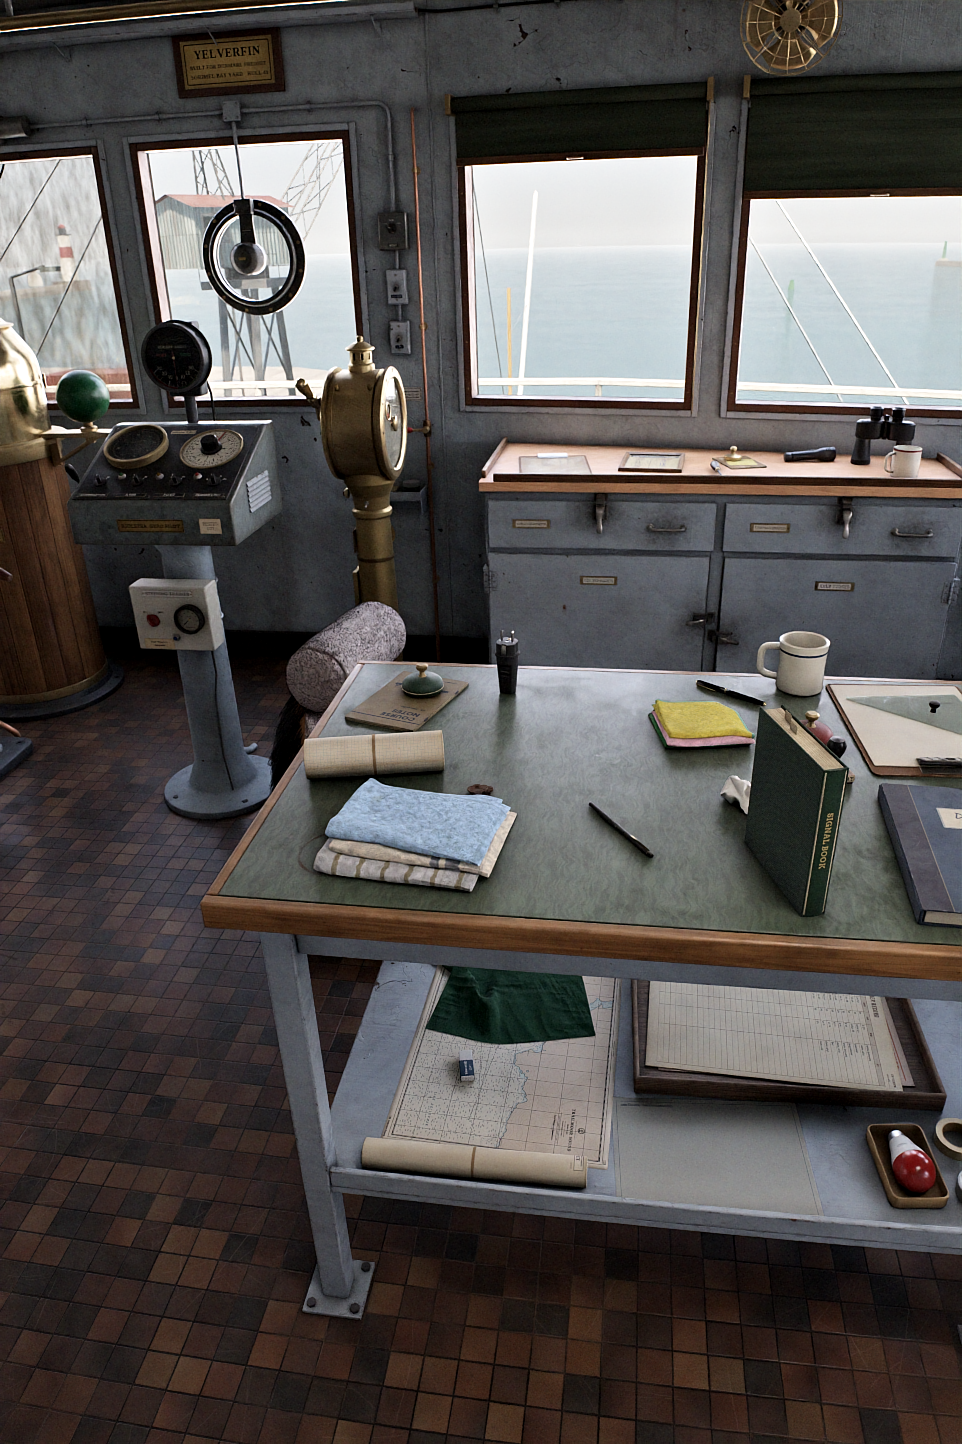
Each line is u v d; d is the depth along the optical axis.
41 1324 1.532
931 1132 1.486
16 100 3.260
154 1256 1.642
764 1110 1.537
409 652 3.978
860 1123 1.507
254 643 4.062
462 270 3.298
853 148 2.803
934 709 1.533
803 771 1.055
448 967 1.855
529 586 3.079
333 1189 1.436
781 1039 1.660
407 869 1.173
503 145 3.068
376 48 3.047
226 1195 1.751
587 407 3.385
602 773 1.404
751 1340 1.488
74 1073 2.023
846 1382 1.423
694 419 3.305
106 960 2.351
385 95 3.105
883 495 2.793
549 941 1.100
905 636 2.974
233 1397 1.429
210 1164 1.813
